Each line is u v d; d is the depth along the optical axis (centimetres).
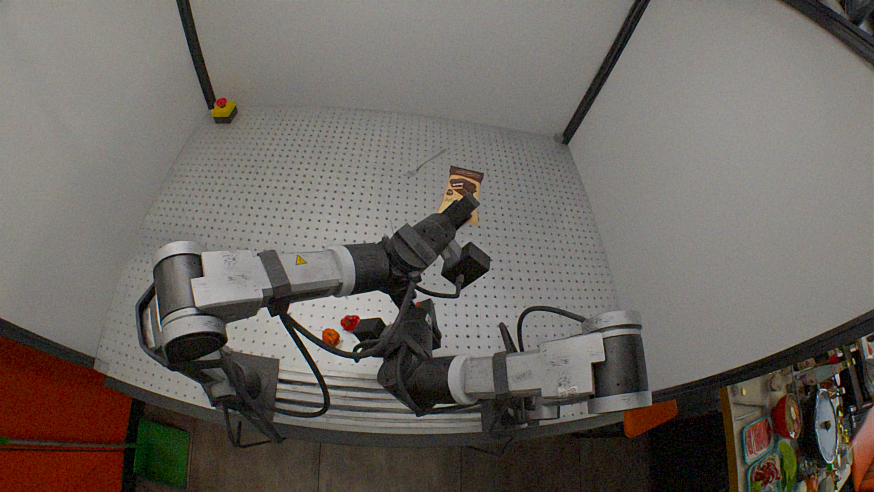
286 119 97.1
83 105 38.1
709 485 77.1
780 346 31.8
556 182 102.5
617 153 85.8
